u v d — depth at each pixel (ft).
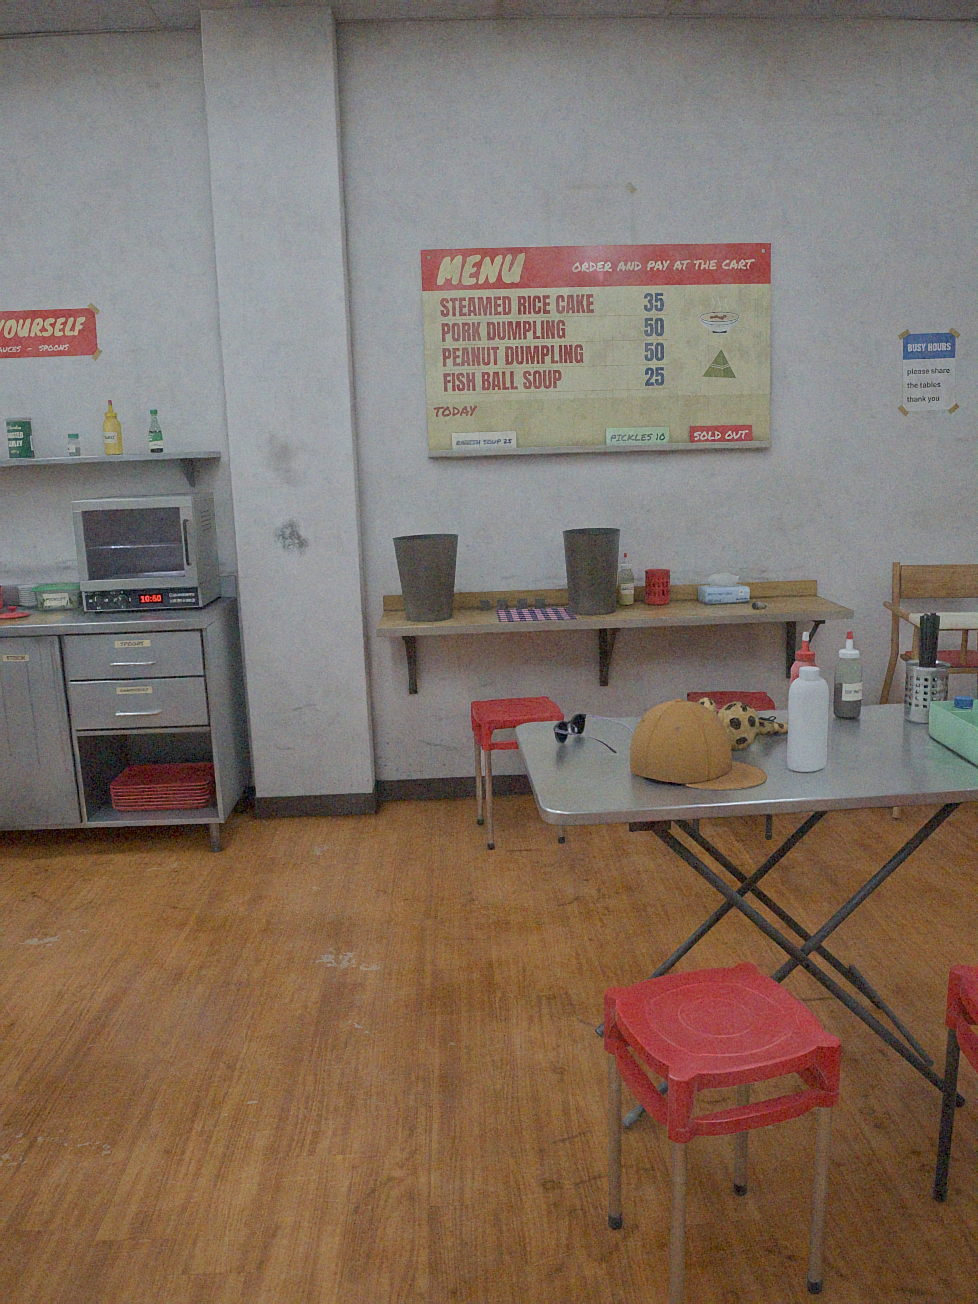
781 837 11.939
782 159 12.319
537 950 9.456
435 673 13.394
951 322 12.774
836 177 12.383
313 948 9.623
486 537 13.078
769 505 13.138
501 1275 5.661
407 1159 6.662
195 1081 7.571
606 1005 5.695
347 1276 5.681
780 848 7.804
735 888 10.619
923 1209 6.008
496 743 11.644
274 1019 8.408
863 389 12.897
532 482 12.967
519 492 12.985
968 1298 5.328
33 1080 7.602
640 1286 5.545
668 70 12.072
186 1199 6.322
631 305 12.539
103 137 11.969
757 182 12.362
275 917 10.296
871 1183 6.257
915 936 9.419
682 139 12.233
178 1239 5.982
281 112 11.549
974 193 12.476
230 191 11.694
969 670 12.111
